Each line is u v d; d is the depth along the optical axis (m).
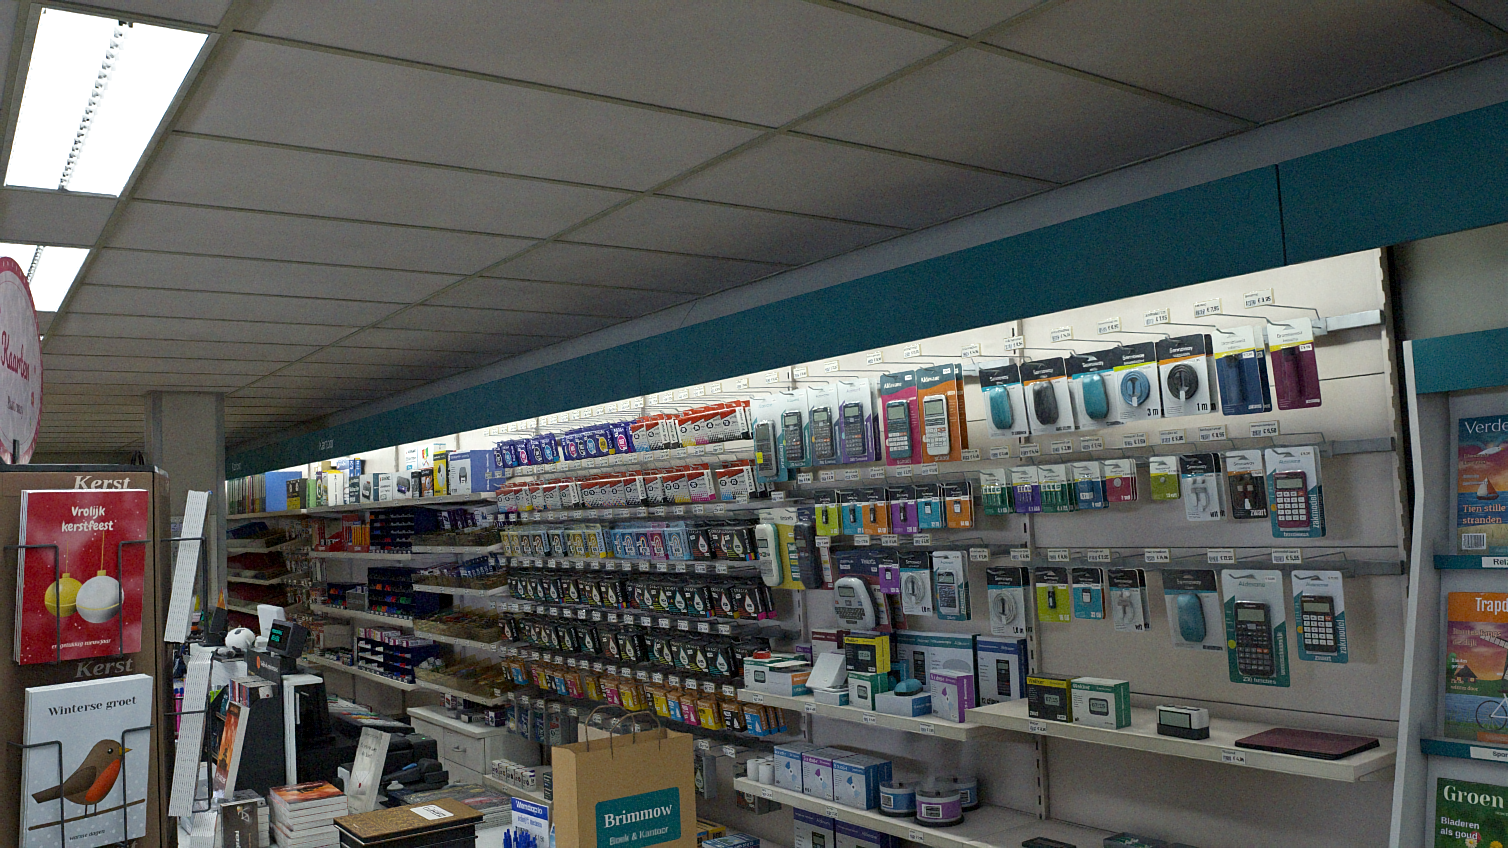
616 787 2.219
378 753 2.986
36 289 3.999
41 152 2.571
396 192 3.049
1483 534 2.292
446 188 3.037
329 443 7.339
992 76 2.398
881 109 2.577
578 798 2.172
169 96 2.282
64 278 3.861
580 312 5.006
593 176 2.994
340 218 3.274
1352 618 2.522
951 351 3.527
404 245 3.641
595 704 5.240
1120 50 2.278
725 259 4.050
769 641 4.260
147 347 5.381
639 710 5.013
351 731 3.564
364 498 7.272
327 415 9.084
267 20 1.963
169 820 1.352
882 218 3.577
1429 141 1.997
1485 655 2.209
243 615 9.970
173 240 3.423
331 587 7.826
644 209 3.347
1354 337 2.525
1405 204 2.032
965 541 3.473
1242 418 2.745
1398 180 2.042
